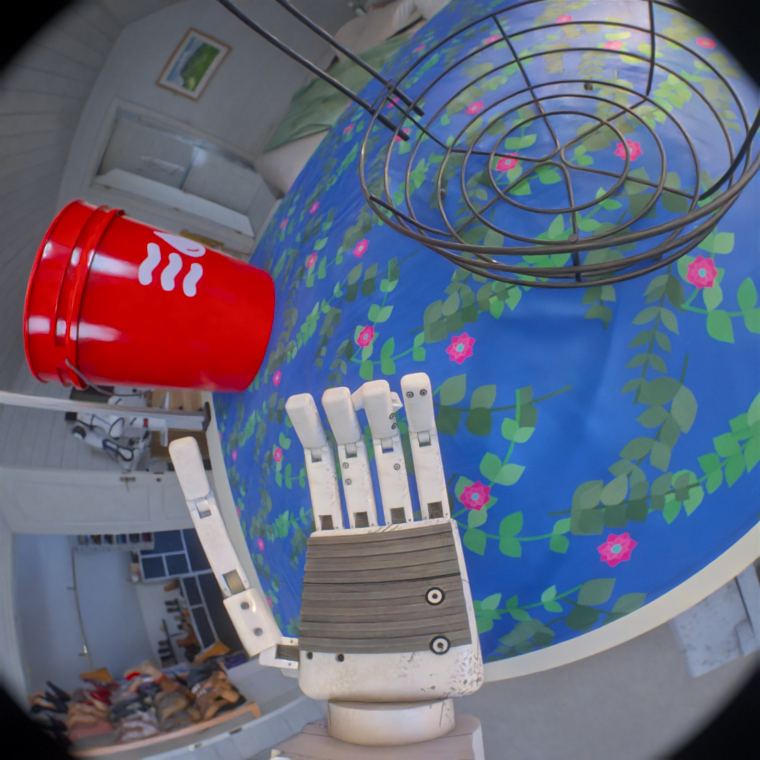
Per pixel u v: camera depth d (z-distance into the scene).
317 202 0.411
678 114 0.079
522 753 0.436
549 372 0.166
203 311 0.349
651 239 0.117
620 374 0.133
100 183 1.541
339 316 0.324
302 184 0.470
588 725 0.353
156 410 0.566
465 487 0.196
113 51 0.693
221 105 1.620
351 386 0.295
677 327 0.108
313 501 0.144
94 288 0.229
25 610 0.698
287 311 0.416
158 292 0.295
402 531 0.120
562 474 0.151
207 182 2.915
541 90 0.163
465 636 0.076
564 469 0.150
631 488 0.118
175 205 2.206
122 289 0.257
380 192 0.305
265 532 0.398
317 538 0.124
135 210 1.899
